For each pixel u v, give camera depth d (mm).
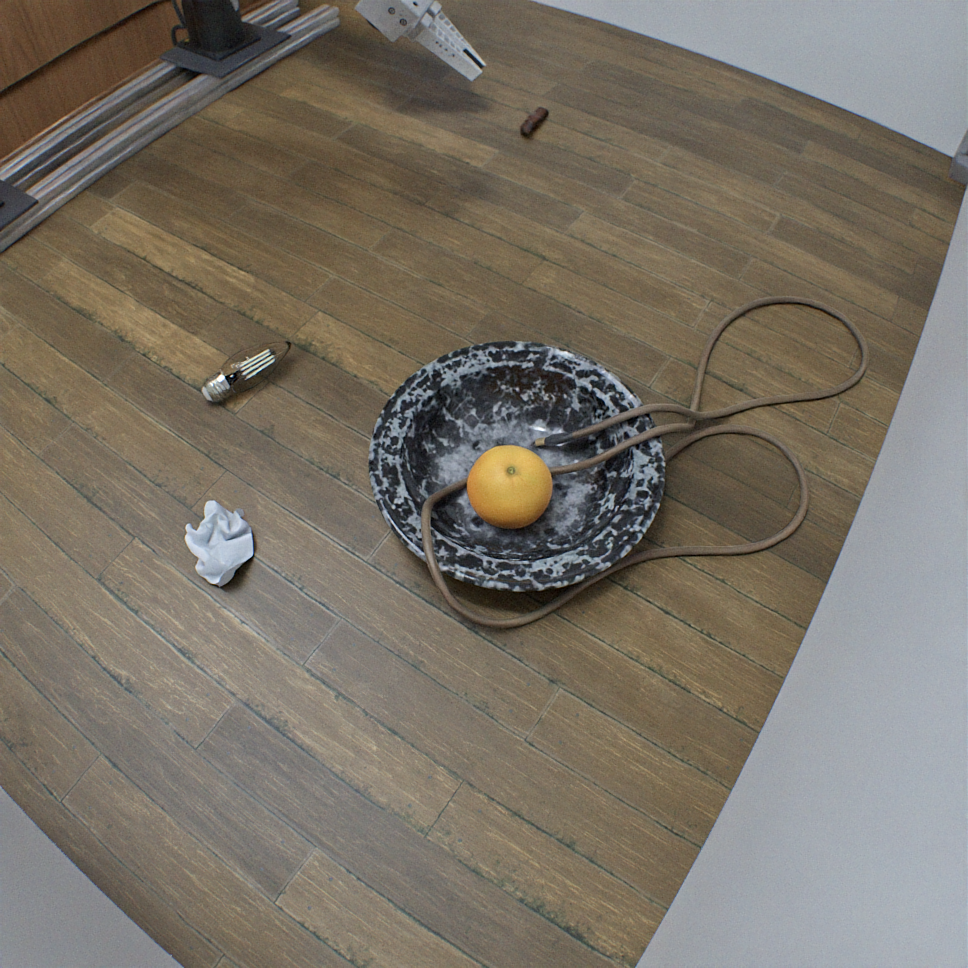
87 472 626
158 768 493
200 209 821
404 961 429
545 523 602
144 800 480
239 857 462
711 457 639
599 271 763
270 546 590
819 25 900
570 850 469
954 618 275
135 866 455
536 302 738
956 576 298
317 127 910
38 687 521
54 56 1016
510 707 523
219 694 524
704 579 577
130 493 615
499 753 505
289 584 573
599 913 446
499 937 438
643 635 552
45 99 1050
